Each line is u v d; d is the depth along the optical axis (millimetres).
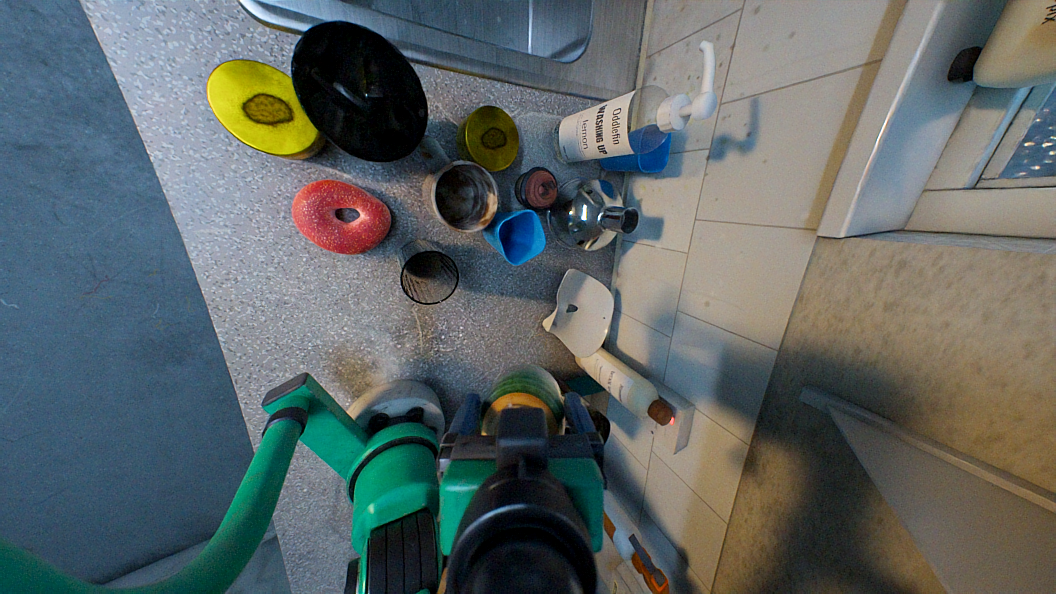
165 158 292
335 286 381
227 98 263
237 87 264
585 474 138
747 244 384
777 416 387
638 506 632
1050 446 244
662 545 585
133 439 1058
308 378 328
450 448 168
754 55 360
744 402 412
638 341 571
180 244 966
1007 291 247
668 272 492
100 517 1086
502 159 382
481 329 498
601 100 478
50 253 874
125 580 1150
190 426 1112
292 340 378
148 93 279
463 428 188
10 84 786
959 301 264
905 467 263
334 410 342
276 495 227
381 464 348
